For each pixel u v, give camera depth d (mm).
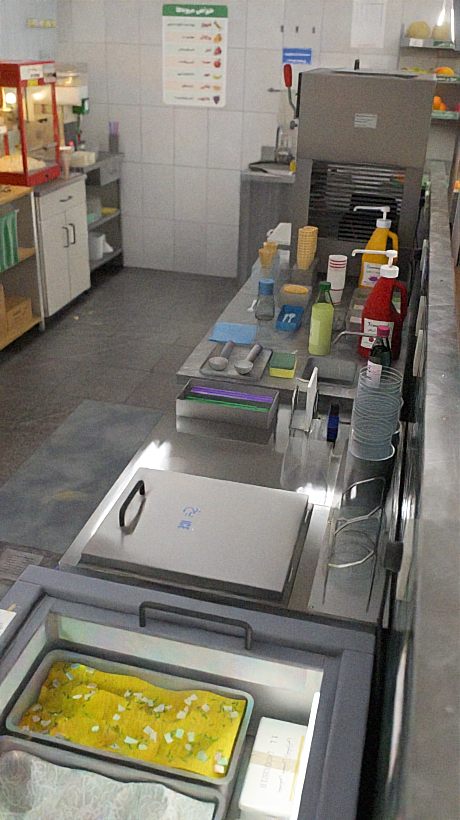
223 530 1375
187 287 5358
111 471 3134
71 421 3511
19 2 4562
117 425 3491
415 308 2621
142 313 4852
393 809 680
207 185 5323
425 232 2718
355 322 2183
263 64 4856
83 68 5158
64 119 4642
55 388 3831
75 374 3988
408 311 2477
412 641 772
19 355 4188
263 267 2593
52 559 2616
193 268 5643
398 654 929
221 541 1346
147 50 4997
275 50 4798
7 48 4516
